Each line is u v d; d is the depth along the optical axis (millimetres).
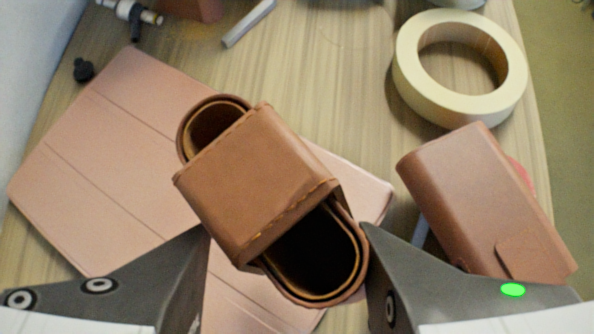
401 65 332
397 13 390
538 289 83
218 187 107
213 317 265
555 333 67
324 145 331
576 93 1450
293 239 231
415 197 275
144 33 385
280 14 390
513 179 266
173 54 372
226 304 269
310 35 378
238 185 107
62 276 286
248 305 269
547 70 1494
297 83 355
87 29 392
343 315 277
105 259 280
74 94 357
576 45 1556
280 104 347
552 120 1397
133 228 291
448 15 356
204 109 132
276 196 105
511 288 83
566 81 1473
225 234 104
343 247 226
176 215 295
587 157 1334
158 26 388
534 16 1619
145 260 98
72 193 302
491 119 322
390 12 391
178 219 293
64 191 303
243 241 103
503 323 71
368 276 116
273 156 107
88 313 73
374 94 350
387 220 304
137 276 89
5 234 299
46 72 361
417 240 289
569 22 1614
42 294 75
